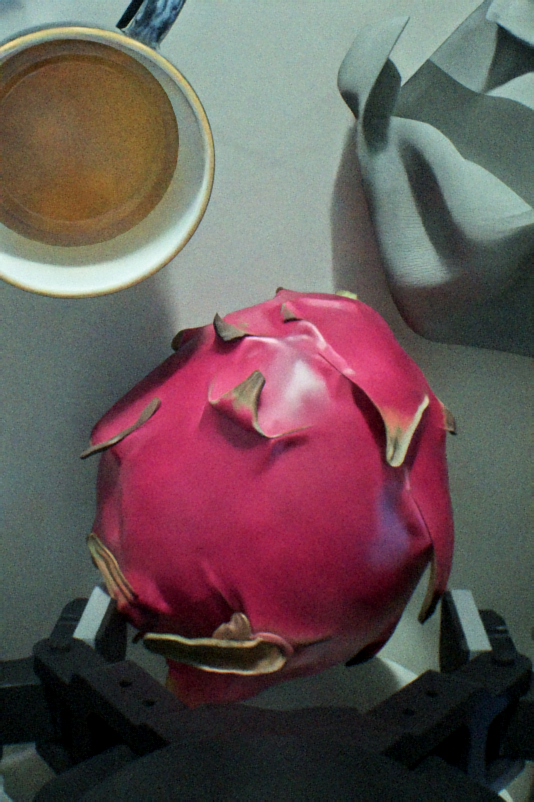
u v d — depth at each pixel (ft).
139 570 0.866
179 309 1.070
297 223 1.065
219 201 1.052
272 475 0.825
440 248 0.990
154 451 0.877
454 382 1.122
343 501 0.825
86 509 1.103
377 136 1.006
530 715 0.717
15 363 1.062
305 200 1.062
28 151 0.928
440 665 0.880
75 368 1.070
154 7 0.845
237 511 0.823
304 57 1.032
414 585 0.892
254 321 0.905
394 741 0.600
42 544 1.106
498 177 0.984
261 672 0.816
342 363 0.856
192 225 0.868
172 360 0.951
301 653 0.843
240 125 1.039
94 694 0.683
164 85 0.919
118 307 1.062
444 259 0.982
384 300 1.093
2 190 0.932
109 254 0.930
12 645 1.128
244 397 0.823
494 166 0.993
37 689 0.753
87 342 1.066
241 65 1.027
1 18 0.992
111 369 1.075
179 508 0.842
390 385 0.856
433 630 1.185
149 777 0.492
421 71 1.042
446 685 0.680
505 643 0.805
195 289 1.067
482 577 1.178
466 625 0.811
